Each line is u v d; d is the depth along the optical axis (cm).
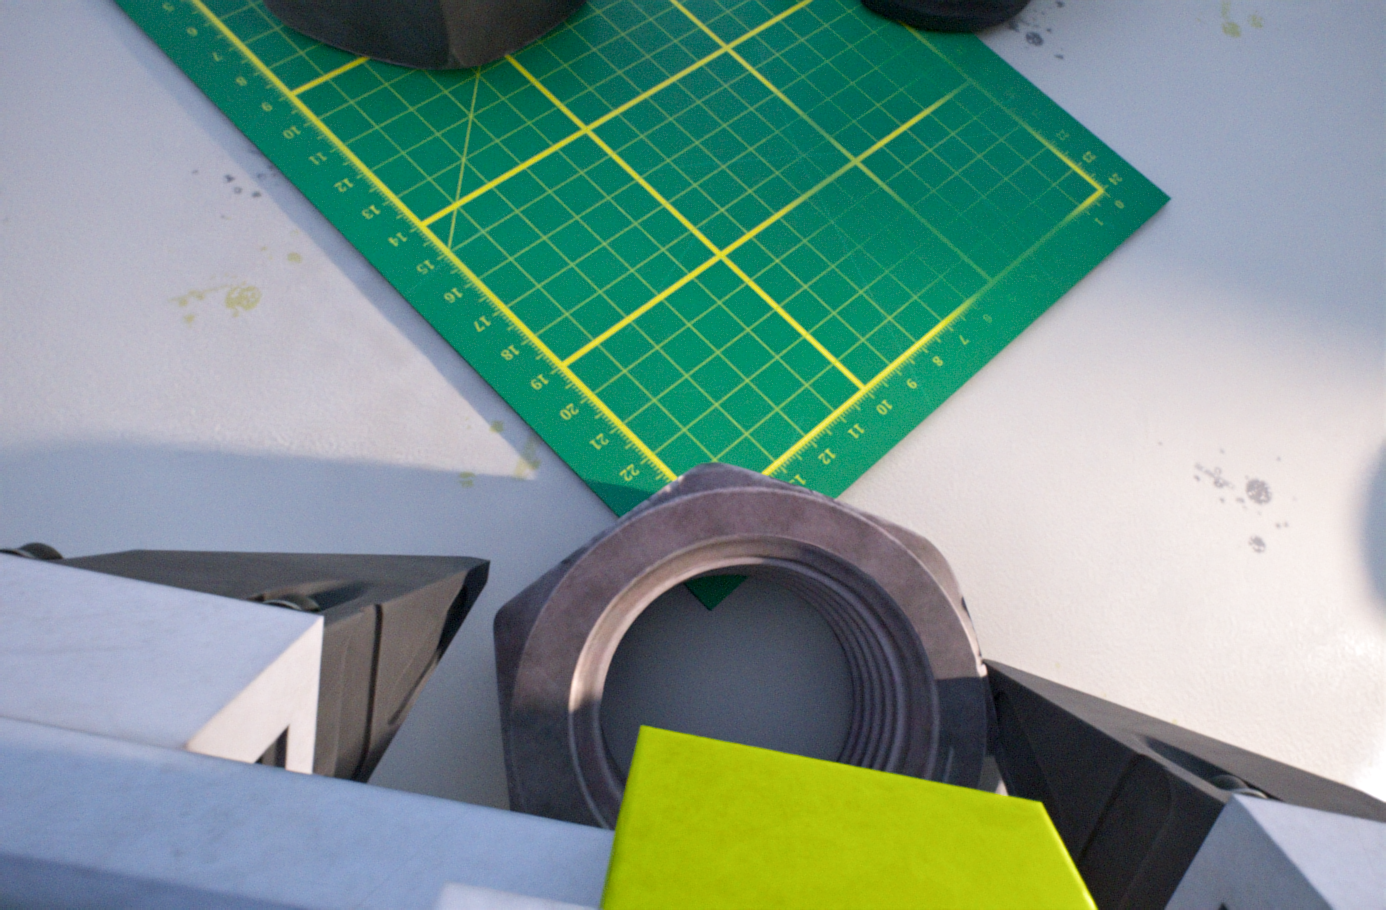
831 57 21.1
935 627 12.8
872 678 14.0
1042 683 12.6
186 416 15.7
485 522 15.8
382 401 16.4
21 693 5.6
